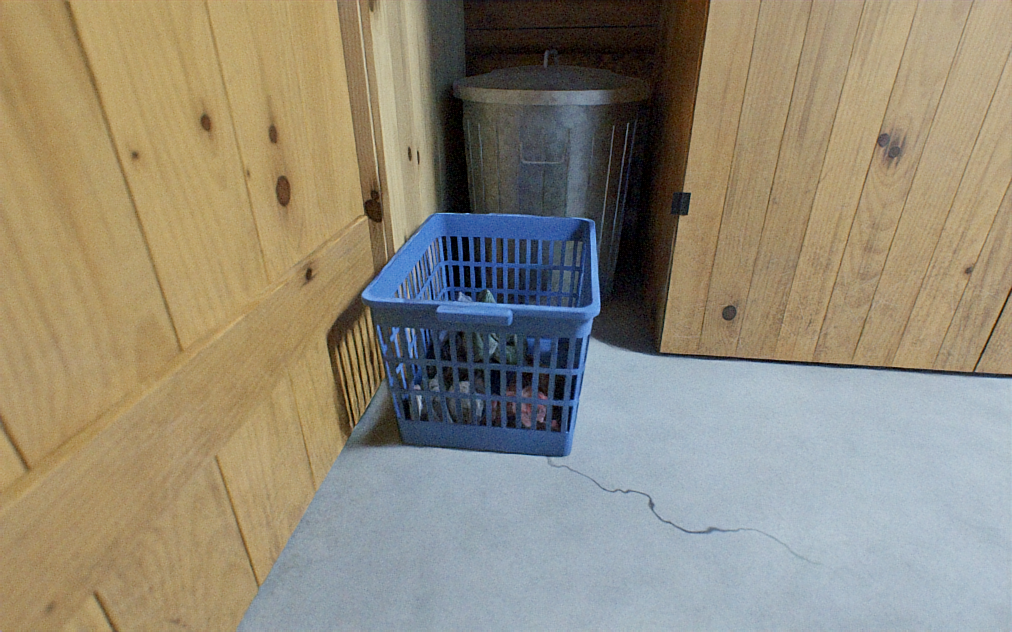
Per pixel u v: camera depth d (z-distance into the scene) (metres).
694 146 0.968
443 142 1.346
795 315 1.090
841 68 0.886
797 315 1.089
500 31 1.509
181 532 0.522
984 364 1.088
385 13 0.865
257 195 0.618
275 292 0.635
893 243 1.002
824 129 0.930
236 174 0.578
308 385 0.765
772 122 0.935
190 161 0.508
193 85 0.507
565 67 1.226
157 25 0.460
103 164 0.415
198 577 0.551
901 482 0.841
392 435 0.941
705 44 0.894
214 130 0.539
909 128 0.913
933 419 0.982
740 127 0.945
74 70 0.387
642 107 1.563
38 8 0.359
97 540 0.407
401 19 0.989
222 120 0.551
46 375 0.378
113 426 0.416
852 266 1.031
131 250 0.445
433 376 1.004
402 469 0.866
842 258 1.027
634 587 0.679
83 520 0.394
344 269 0.825
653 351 1.197
